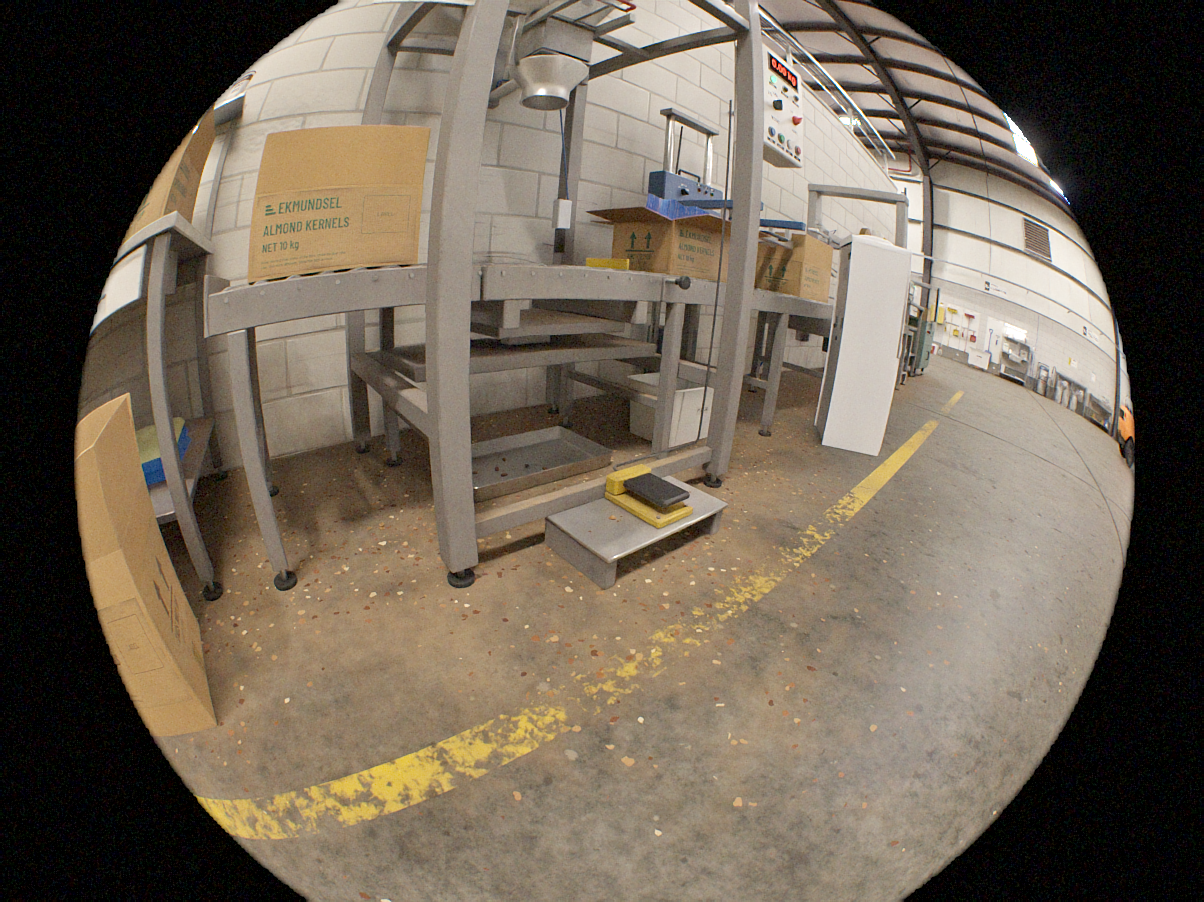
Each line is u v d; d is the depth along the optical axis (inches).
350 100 39.78
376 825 14.99
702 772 20.82
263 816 11.94
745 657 29.65
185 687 14.37
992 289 385.72
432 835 15.44
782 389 113.60
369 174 28.20
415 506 45.84
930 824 13.53
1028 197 276.55
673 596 36.05
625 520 40.29
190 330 38.10
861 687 25.99
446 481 30.68
